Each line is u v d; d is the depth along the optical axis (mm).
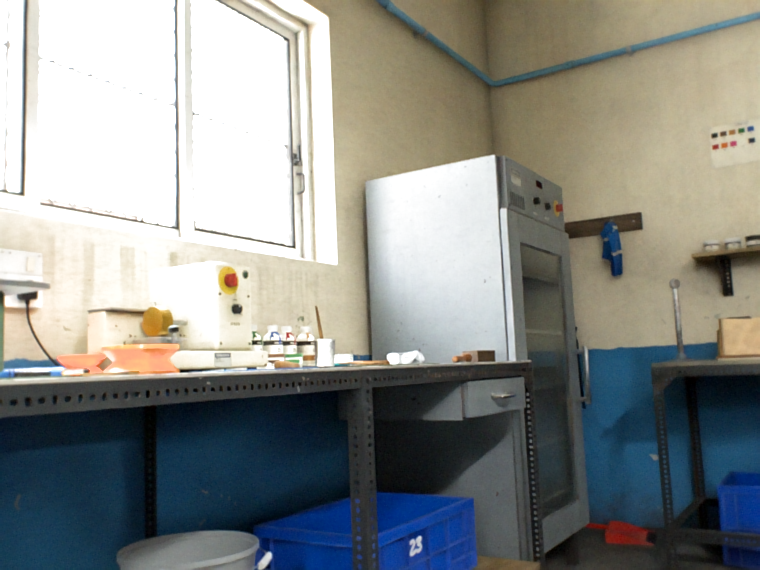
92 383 1010
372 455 1572
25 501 1668
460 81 3948
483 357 2278
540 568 2326
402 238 2828
